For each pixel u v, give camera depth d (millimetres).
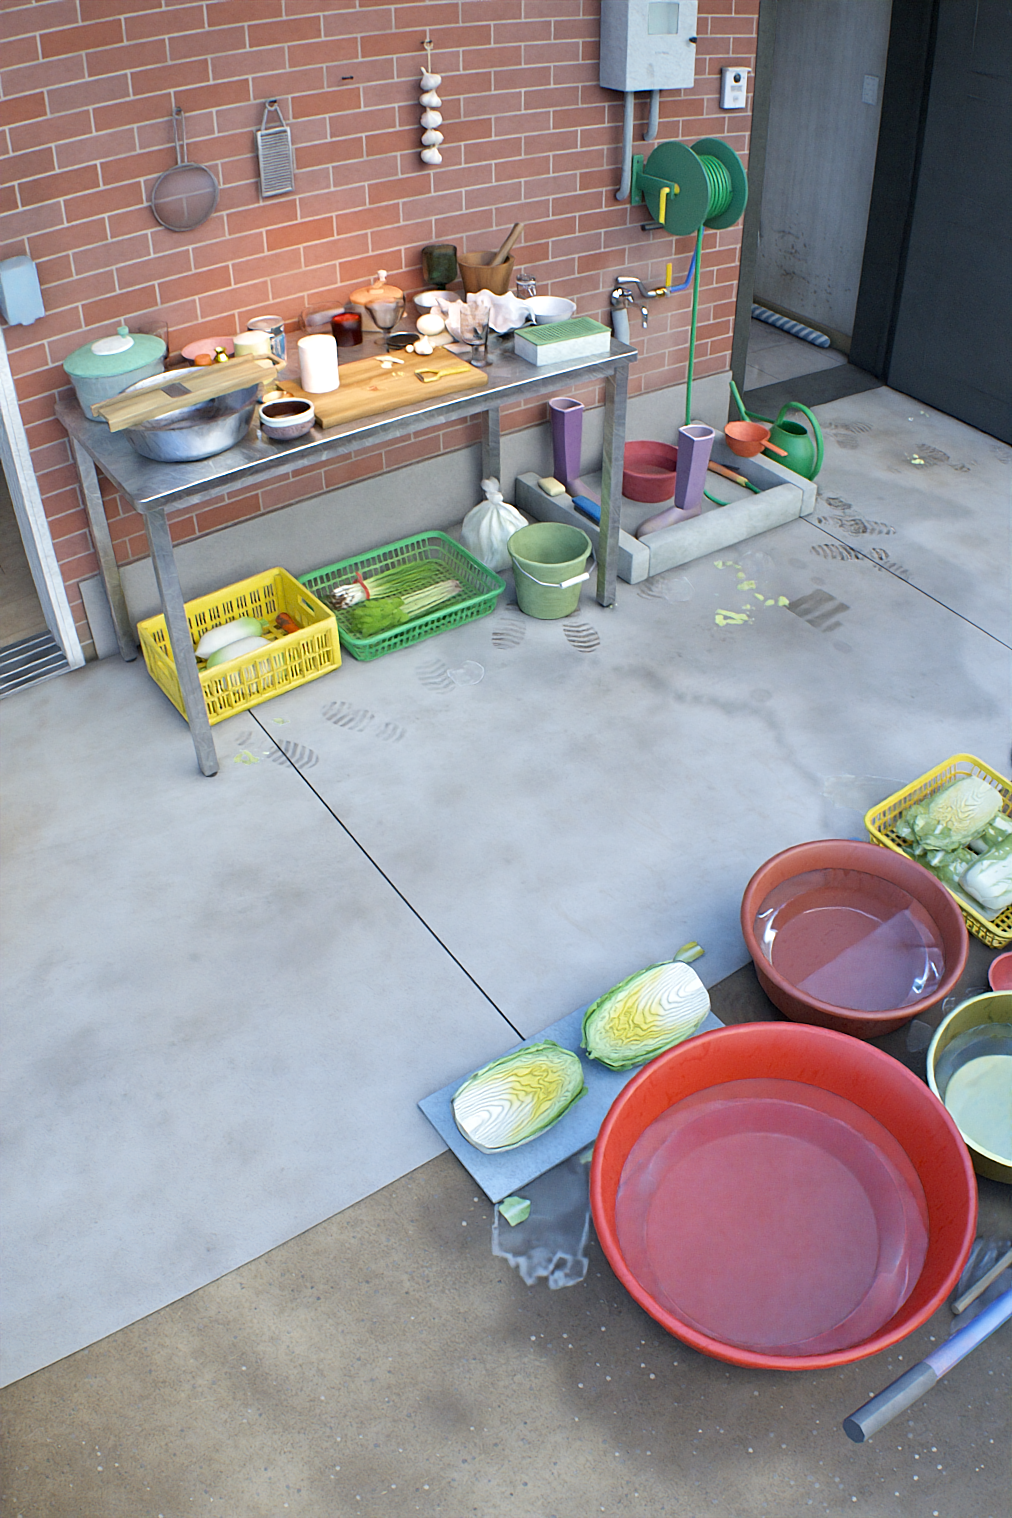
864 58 3885
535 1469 1544
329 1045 2143
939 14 3372
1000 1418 1558
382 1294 1771
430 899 2420
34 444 2592
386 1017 2193
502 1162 1945
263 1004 2213
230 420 2221
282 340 2597
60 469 2674
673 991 2126
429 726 2837
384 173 2707
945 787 2538
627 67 2769
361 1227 1863
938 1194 1702
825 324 4751
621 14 2681
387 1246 1837
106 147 2257
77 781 2694
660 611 3203
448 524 3536
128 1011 2193
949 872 2394
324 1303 1756
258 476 2314
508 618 3178
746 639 3105
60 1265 1778
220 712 2838
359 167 2657
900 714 2867
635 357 2695
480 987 2254
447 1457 1562
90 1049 2122
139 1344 1683
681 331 3643
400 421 2411
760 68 3145
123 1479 1507
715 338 3752
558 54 2757
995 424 4087
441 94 2651
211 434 2213
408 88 2590
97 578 2906
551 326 2661
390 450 3256
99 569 2907
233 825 2583
